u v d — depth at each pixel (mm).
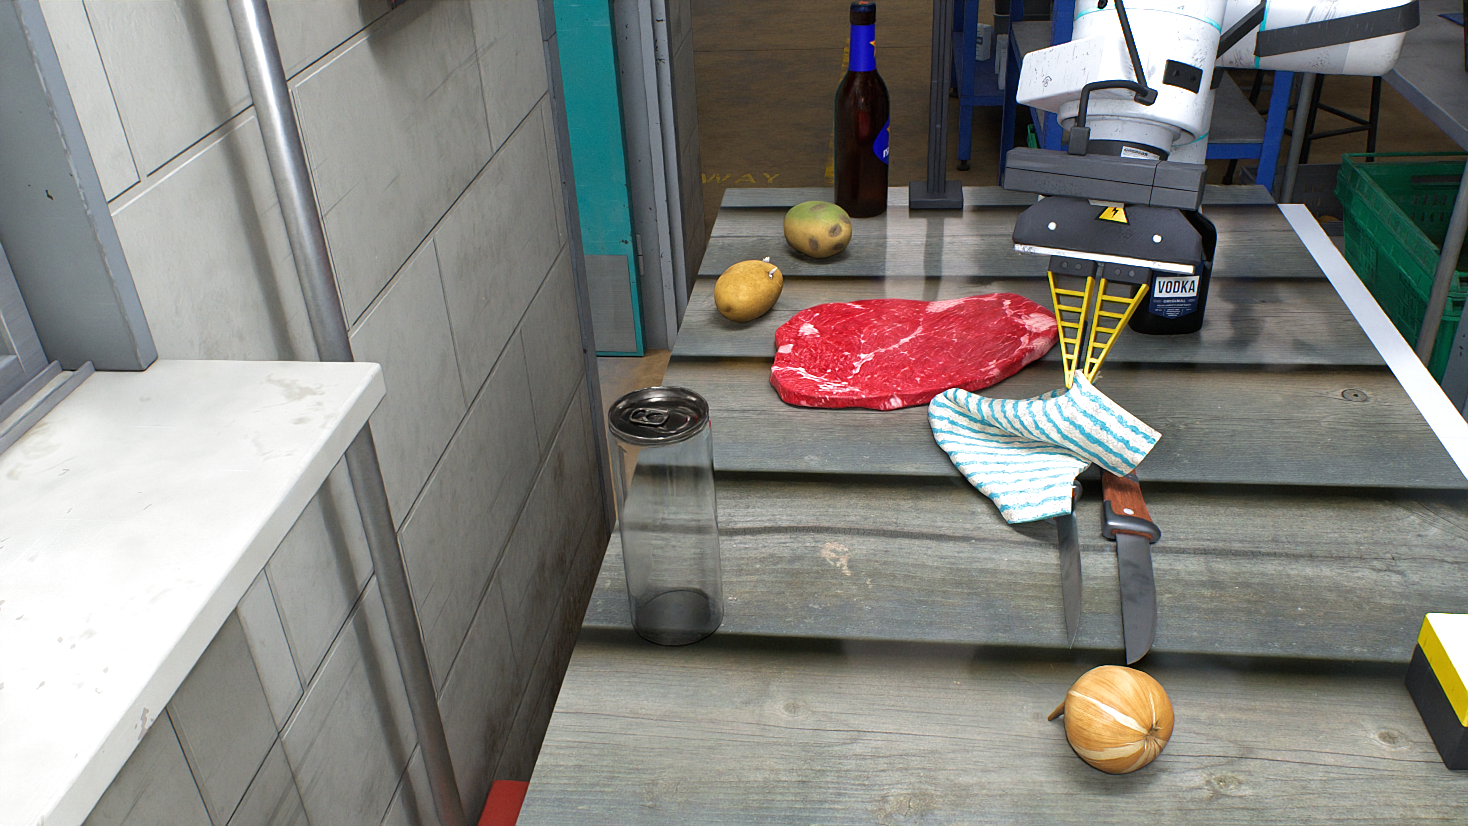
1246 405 979
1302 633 752
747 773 680
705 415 707
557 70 1722
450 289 1338
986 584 808
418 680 1127
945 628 773
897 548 845
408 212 1218
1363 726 685
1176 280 1054
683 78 2779
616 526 885
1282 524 845
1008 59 3239
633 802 667
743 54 5165
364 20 1108
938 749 688
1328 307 1114
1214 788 654
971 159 3940
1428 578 789
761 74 4896
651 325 2910
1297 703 703
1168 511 865
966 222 1326
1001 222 1321
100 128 743
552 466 1759
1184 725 693
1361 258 2502
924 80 4707
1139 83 790
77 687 530
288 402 735
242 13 811
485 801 1491
